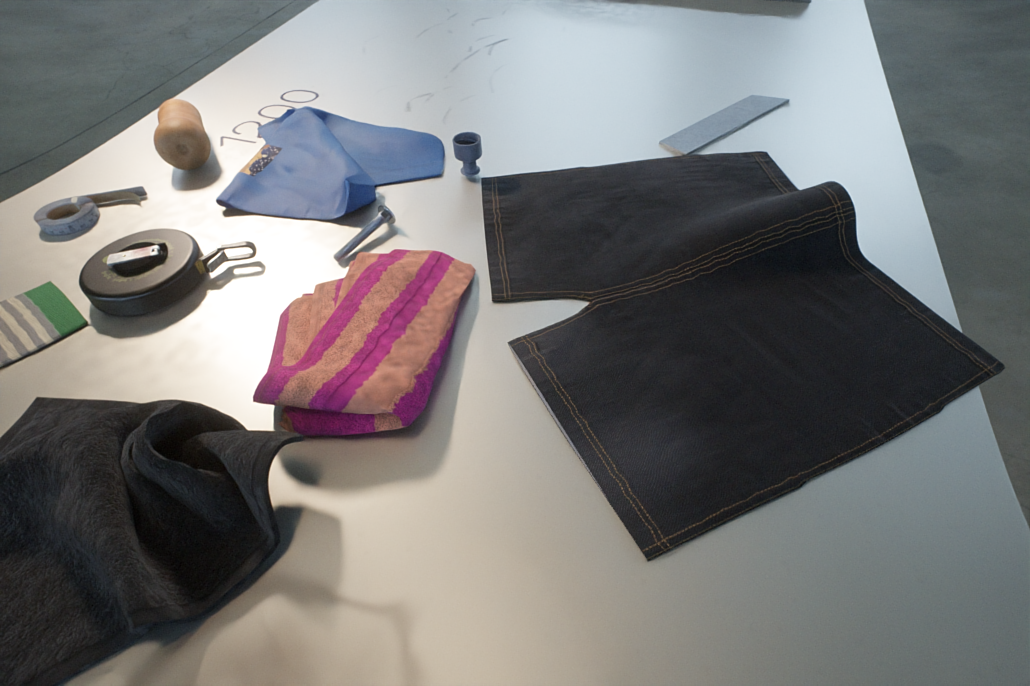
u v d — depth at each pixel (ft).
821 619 1.068
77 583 1.156
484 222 1.929
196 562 1.172
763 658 1.029
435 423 1.399
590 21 3.153
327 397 1.314
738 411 1.377
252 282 1.784
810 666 1.016
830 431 1.329
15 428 1.421
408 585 1.142
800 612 1.078
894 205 1.921
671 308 1.622
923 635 1.044
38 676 1.054
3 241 1.976
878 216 1.883
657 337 1.549
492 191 2.055
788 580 1.119
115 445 1.257
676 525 1.192
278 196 2.067
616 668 1.028
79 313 1.702
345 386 1.328
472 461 1.323
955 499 1.215
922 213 1.886
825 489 1.244
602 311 1.625
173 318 1.689
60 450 1.218
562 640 1.063
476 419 1.402
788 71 2.641
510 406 1.425
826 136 2.237
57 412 1.450
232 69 2.916
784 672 1.012
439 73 2.770
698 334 1.550
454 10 3.359
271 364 1.506
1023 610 1.074
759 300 1.628
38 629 1.106
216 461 1.251
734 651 1.039
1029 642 1.042
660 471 1.277
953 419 1.349
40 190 2.194
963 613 1.068
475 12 3.322
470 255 1.834
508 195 2.035
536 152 2.244
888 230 1.832
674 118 2.379
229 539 1.201
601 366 1.488
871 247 1.779
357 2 3.535
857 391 1.403
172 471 1.158
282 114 2.437
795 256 1.704
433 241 1.890
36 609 1.131
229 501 1.191
